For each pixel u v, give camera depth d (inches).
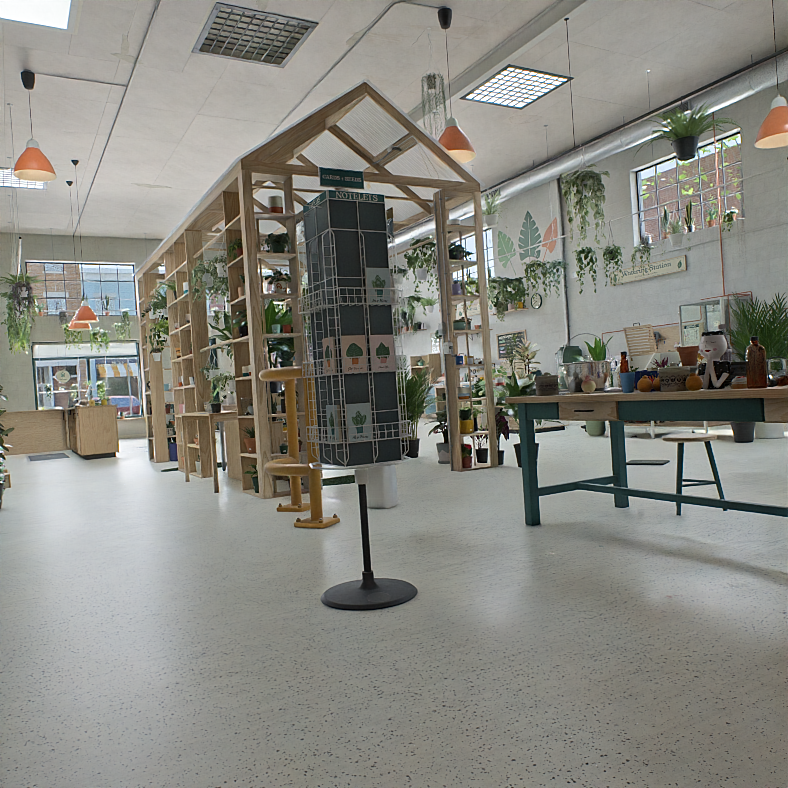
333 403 107.76
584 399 141.94
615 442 176.33
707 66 408.99
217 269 268.76
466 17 336.60
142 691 82.76
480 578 121.18
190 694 81.02
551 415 154.34
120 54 349.97
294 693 79.43
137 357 743.19
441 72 394.01
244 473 244.30
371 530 168.80
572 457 294.02
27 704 81.22
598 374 161.09
